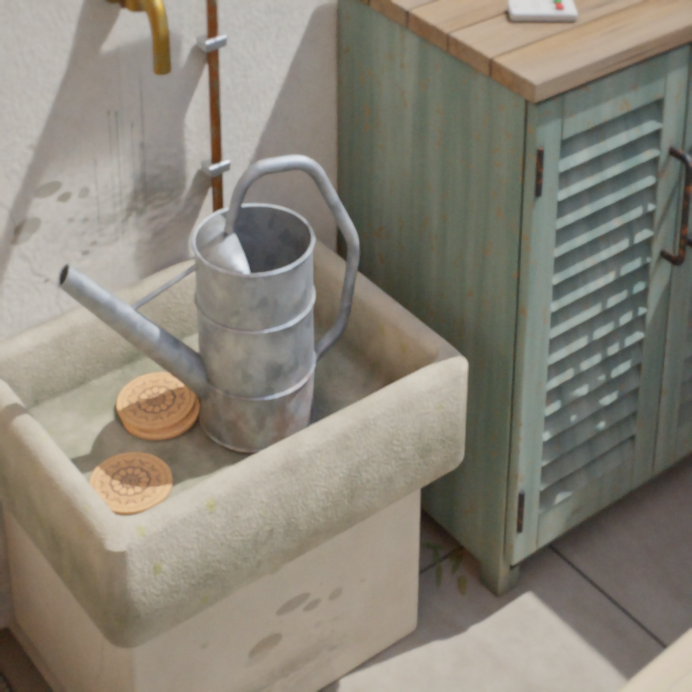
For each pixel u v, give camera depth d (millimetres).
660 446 2223
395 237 2120
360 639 2018
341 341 2075
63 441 1912
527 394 1986
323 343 1952
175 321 2059
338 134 2172
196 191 2056
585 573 2179
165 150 2002
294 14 2061
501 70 1839
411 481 1897
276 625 1907
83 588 1723
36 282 1943
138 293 2013
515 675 2028
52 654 1997
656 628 2094
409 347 1949
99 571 1668
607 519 2269
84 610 1742
